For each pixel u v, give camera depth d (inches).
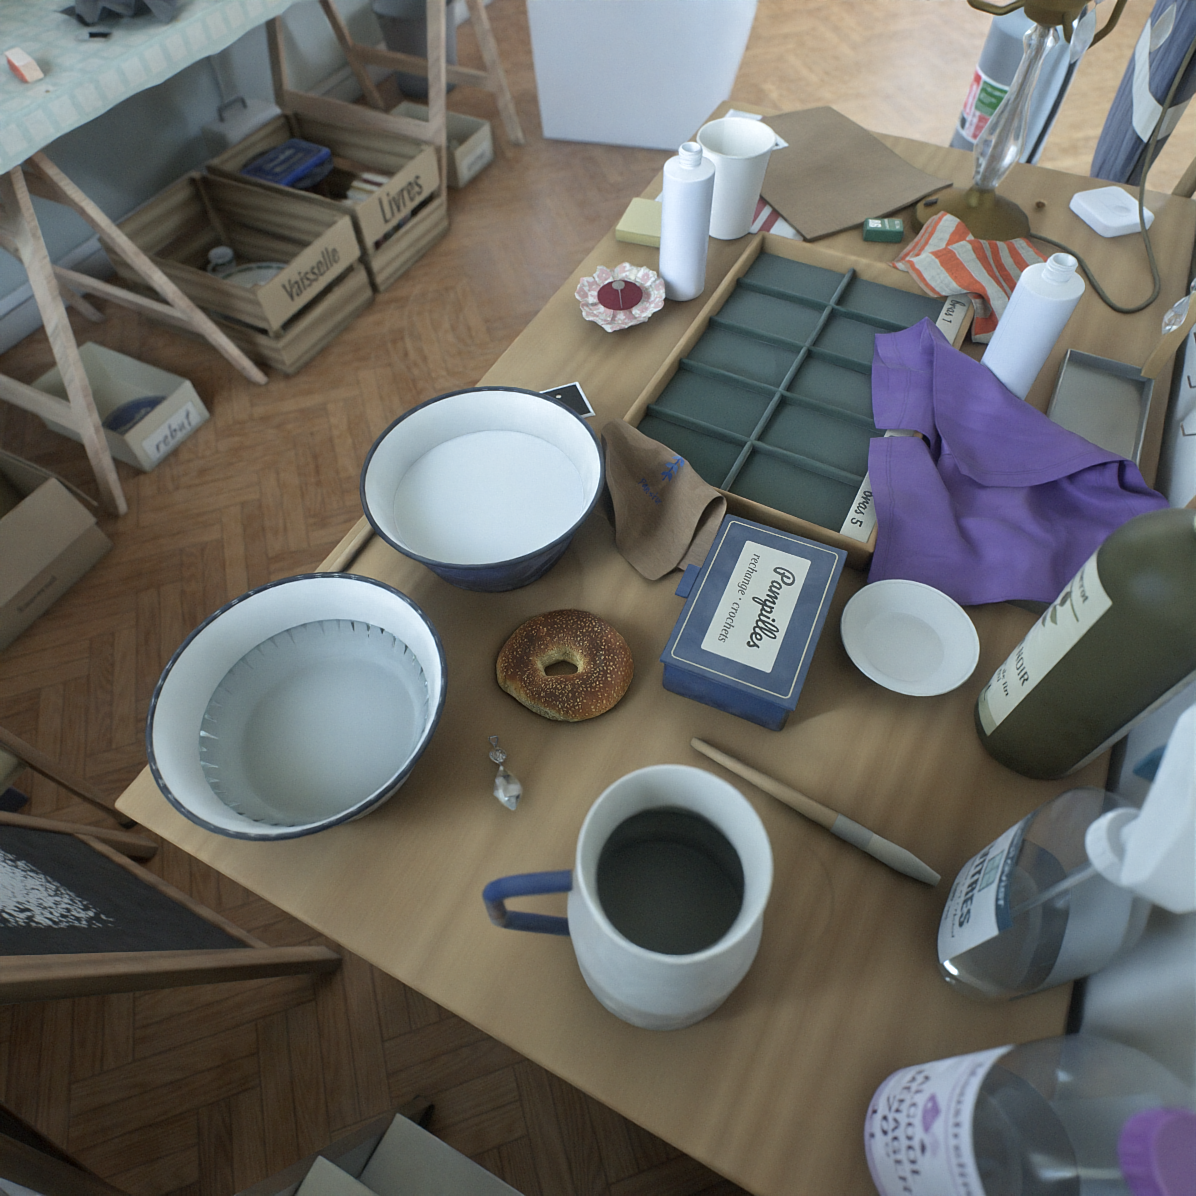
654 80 92.77
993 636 25.61
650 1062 19.15
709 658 23.14
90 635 61.26
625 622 26.19
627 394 32.33
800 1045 19.29
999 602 26.33
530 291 84.48
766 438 30.18
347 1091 44.08
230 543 66.07
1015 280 34.47
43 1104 44.03
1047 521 27.39
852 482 28.57
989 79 67.44
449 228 91.44
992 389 29.23
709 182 31.41
